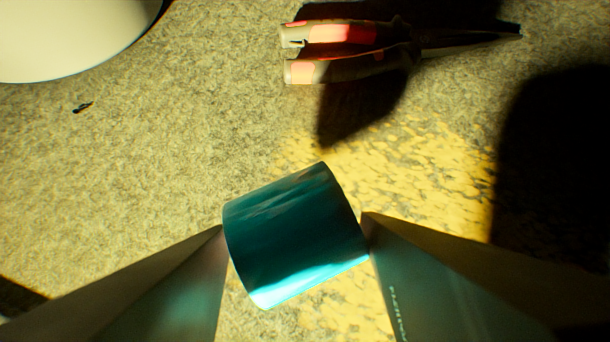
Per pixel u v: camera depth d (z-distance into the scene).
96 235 0.178
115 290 0.053
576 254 0.178
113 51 0.227
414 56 0.214
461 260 0.056
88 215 0.183
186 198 0.188
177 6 0.263
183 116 0.214
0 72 0.202
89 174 0.194
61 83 0.225
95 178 0.193
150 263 0.068
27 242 0.175
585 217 0.188
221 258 0.101
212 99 0.221
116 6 0.207
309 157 0.202
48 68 0.208
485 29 0.258
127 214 0.183
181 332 0.064
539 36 0.255
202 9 0.262
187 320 0.068
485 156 0.205
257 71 0.233
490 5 0.271
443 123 0.216
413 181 0.196
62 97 0.219
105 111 0.215
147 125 0.210
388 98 0.225
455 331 0.052
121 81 0.226
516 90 0.230
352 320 0.161
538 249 0.179
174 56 0.238
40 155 0.199
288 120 0.215
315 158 0.202
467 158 0.204
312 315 0.162
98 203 0.186
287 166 0.199
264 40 0.247
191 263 0.073
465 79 0.234
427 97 0.226
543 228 0.185
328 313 0.162
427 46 0.226
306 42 0.231
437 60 0.242
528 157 0.206
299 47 0.226
